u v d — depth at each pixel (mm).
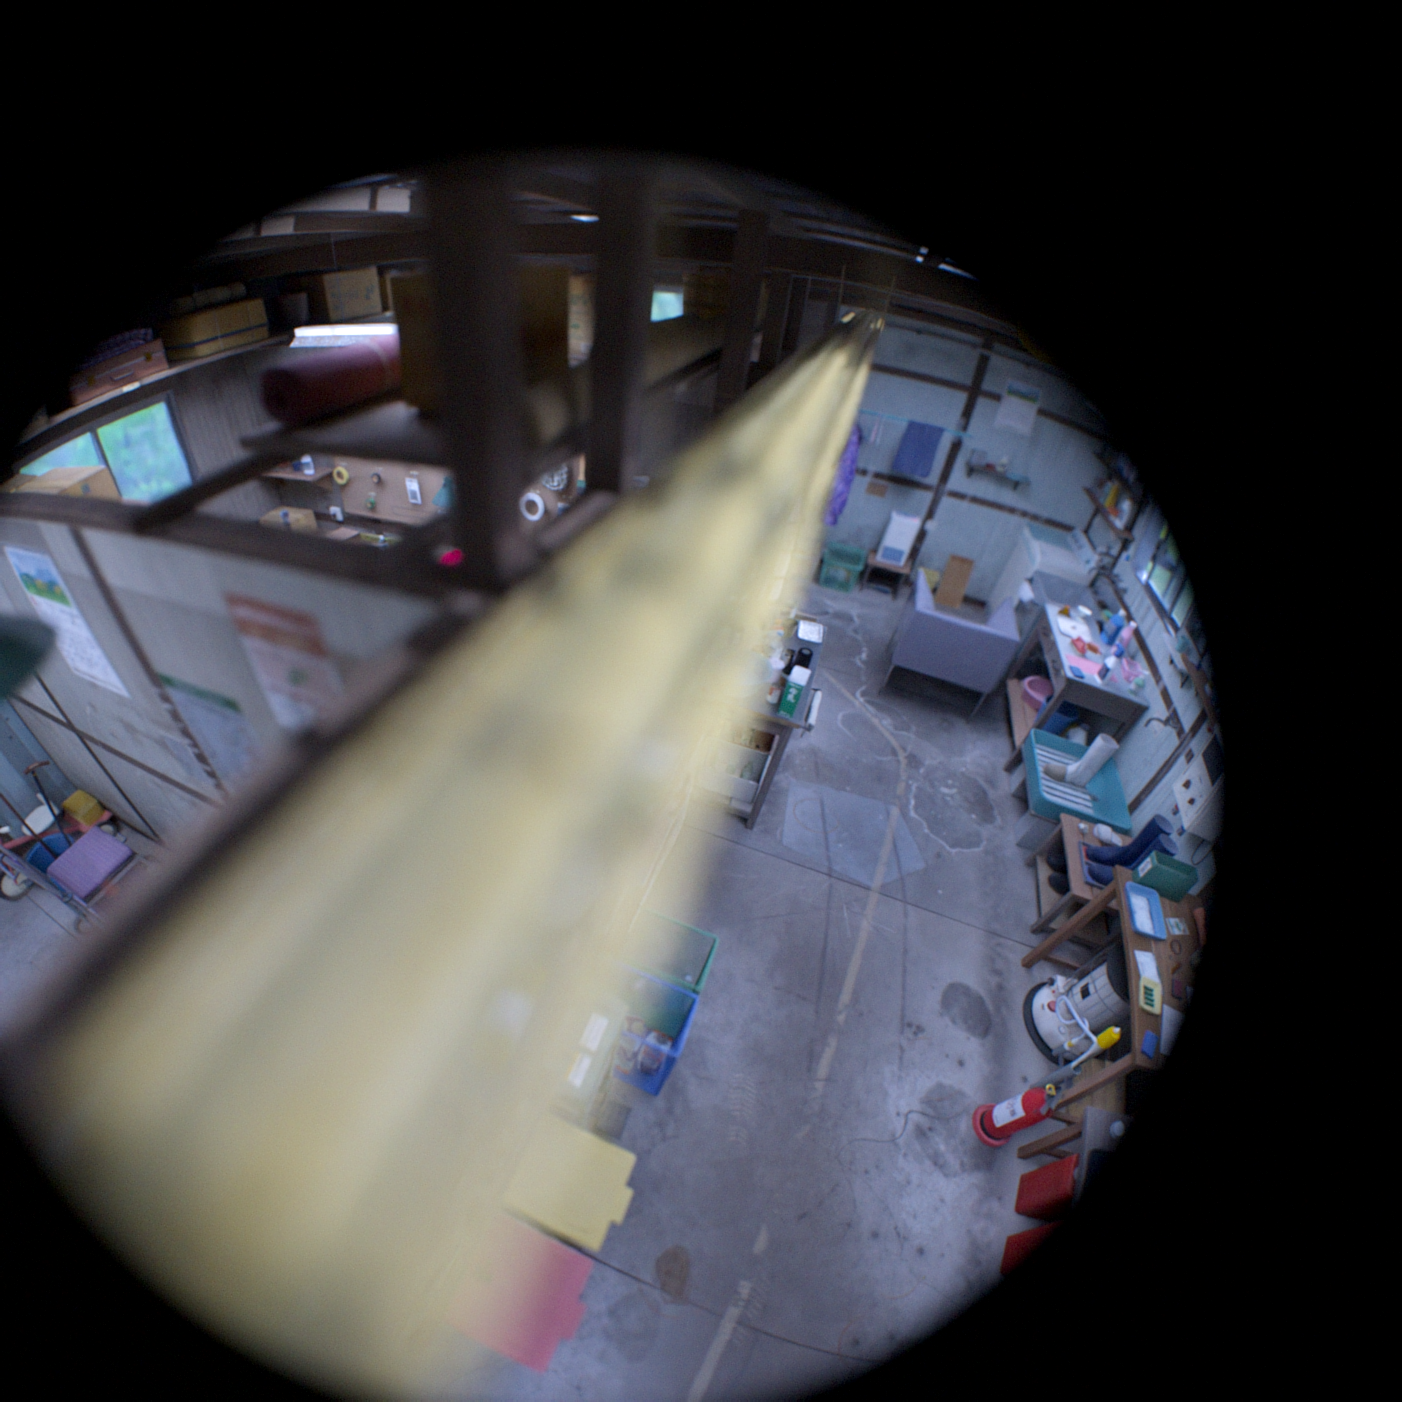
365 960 197
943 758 3611
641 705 333
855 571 5246
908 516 4598
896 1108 2200
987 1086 2236
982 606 5008
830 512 4626
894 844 3133
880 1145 2106
